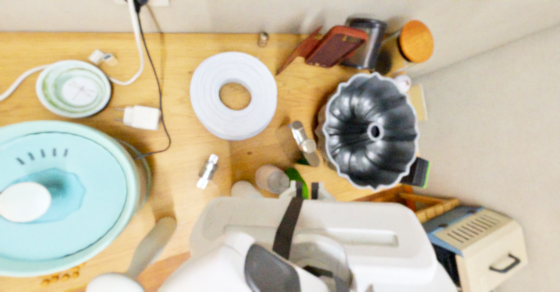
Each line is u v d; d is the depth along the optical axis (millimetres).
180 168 418
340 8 449
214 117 390
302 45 370
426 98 1356
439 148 1331
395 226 178
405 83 571
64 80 357
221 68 399
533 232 980
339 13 467
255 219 184
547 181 910
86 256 272
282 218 171
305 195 426
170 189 410
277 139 487
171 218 402
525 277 1036
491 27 716
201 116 386
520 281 1057
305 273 102
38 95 335
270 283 86
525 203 989
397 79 579
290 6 412
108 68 386
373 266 145
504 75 983
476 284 873
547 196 917
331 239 168
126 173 294
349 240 167
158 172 405
